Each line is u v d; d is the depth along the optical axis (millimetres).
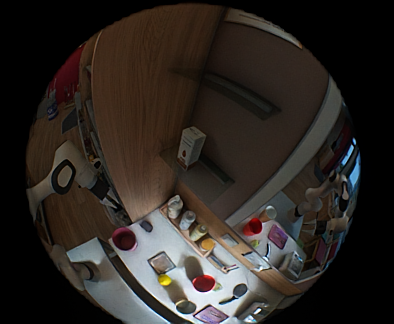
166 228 728
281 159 285
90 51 369
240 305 456
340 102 90
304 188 250
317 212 230
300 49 100
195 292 514
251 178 378
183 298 462
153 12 88
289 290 406
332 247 171
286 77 183
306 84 155
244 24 144
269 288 532
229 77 280
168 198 815
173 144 483
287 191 291
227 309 439
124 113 261
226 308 445
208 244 655
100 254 614
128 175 416
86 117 750
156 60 212
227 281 577
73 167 321
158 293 473
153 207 746
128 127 297
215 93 334
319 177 208
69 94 2879
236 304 464
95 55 113
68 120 2355
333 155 163
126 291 505
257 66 215
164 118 364
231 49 227
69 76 2250
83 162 370
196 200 680
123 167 375
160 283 481
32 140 1535
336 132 138
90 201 1490
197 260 644
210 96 350
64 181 280
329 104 125
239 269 633
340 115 110
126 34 117
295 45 100
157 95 290
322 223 219
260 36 152
